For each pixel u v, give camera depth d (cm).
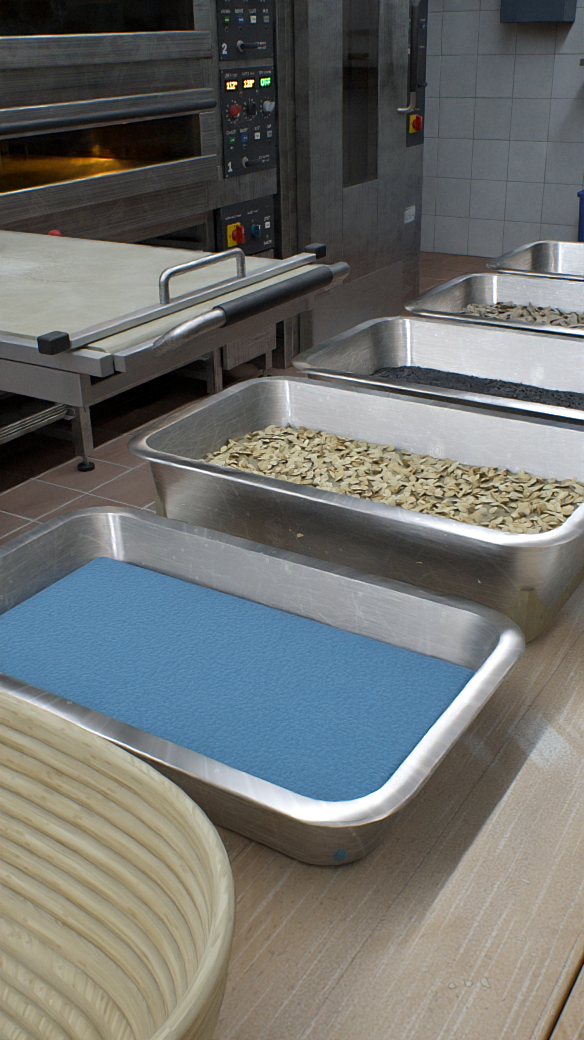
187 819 29.2
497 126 533.6
